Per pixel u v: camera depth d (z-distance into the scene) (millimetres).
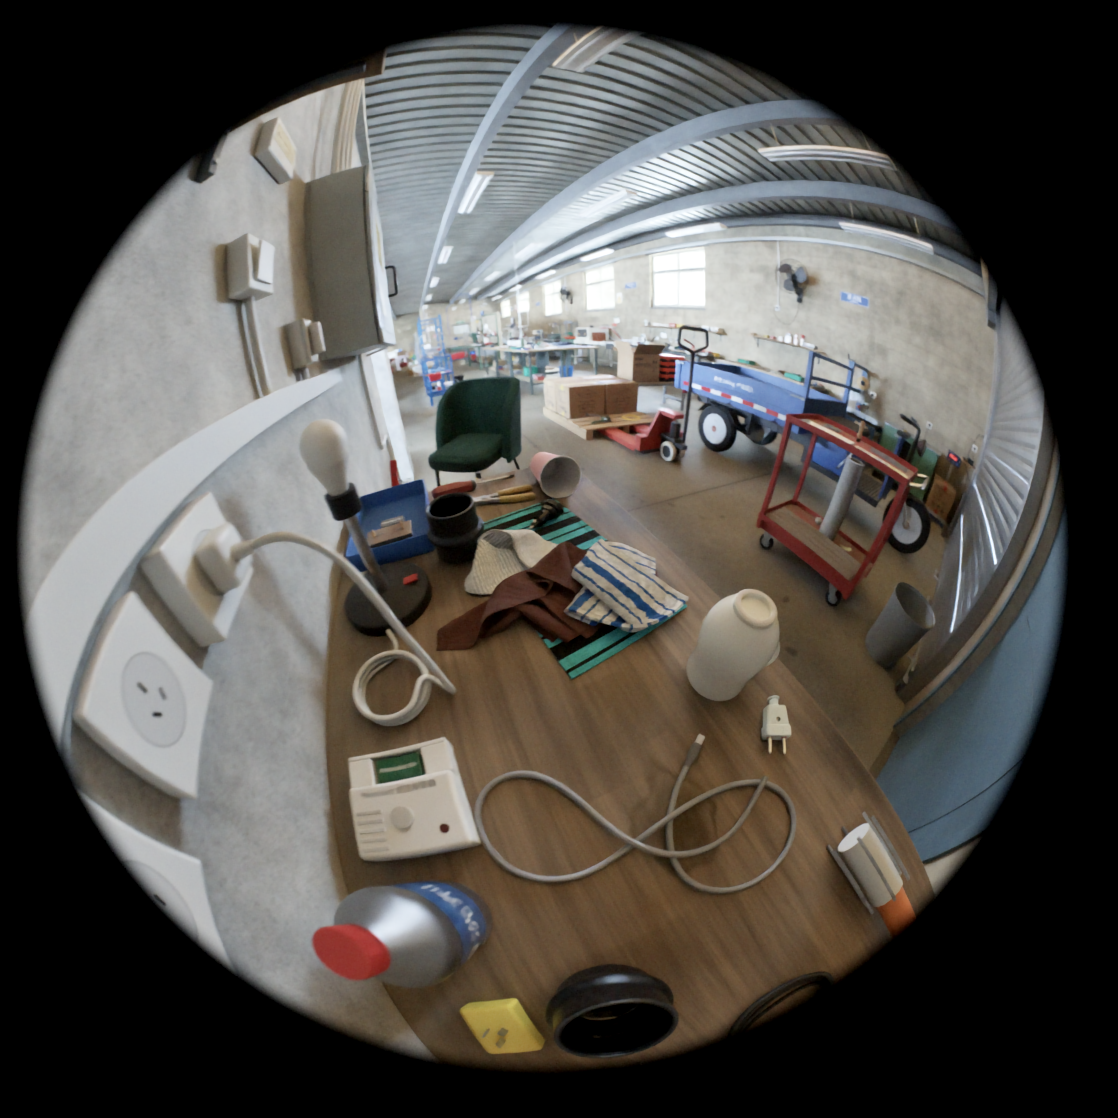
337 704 311
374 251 466
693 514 2014
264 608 249
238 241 122
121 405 59
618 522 576
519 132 1313
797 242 2247
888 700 771
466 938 88
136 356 60
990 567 343
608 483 2401
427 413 4836
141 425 87
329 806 210
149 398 90
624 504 2148
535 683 339
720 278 4027
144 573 93
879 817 117
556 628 382
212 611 140
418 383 8577
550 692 329
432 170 1888
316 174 259
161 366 94
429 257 5973
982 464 777
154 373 88
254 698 185
